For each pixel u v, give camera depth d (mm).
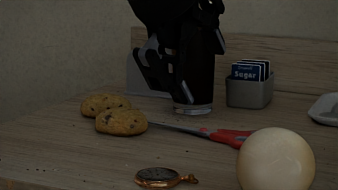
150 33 773
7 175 793
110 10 1366
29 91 1489
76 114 1052
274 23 1229
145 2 738
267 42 1197
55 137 937
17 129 972
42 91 1475
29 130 968
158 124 979
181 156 863
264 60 1124
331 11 1182
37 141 919
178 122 1013
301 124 1005
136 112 958
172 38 779
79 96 1163
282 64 1193
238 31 1261
